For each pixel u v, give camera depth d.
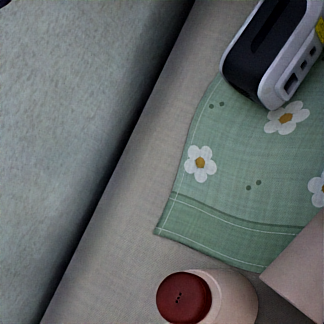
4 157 0.526
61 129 0.570
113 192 0.633
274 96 0.529
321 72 0.551
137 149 0.630
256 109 0.574
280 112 0.562
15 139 0.528
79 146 0.601
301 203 0.535
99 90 0.592
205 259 0.568
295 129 0.552
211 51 0.612
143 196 0.613
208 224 0.573
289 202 0.540
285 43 0.507
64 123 0.570
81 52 0.551
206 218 0.575
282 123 0.559
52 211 0.607
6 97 0.501
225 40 0.607
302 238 0.483
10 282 0.599
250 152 0.568
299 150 0.546
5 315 0.613
